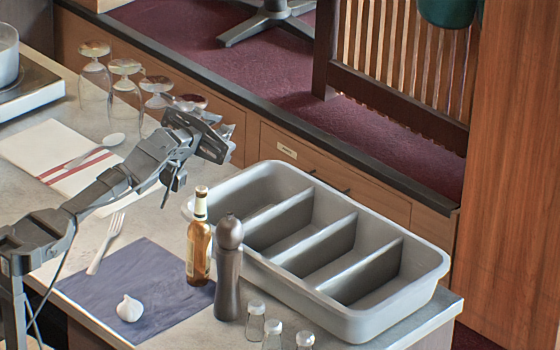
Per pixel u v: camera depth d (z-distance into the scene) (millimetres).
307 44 5349
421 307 3266
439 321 3261
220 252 3118
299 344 3043
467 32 4556
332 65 4953
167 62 5240
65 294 3246
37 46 5523
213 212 3436
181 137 2944
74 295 3245
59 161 3658
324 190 3438
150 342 3133
